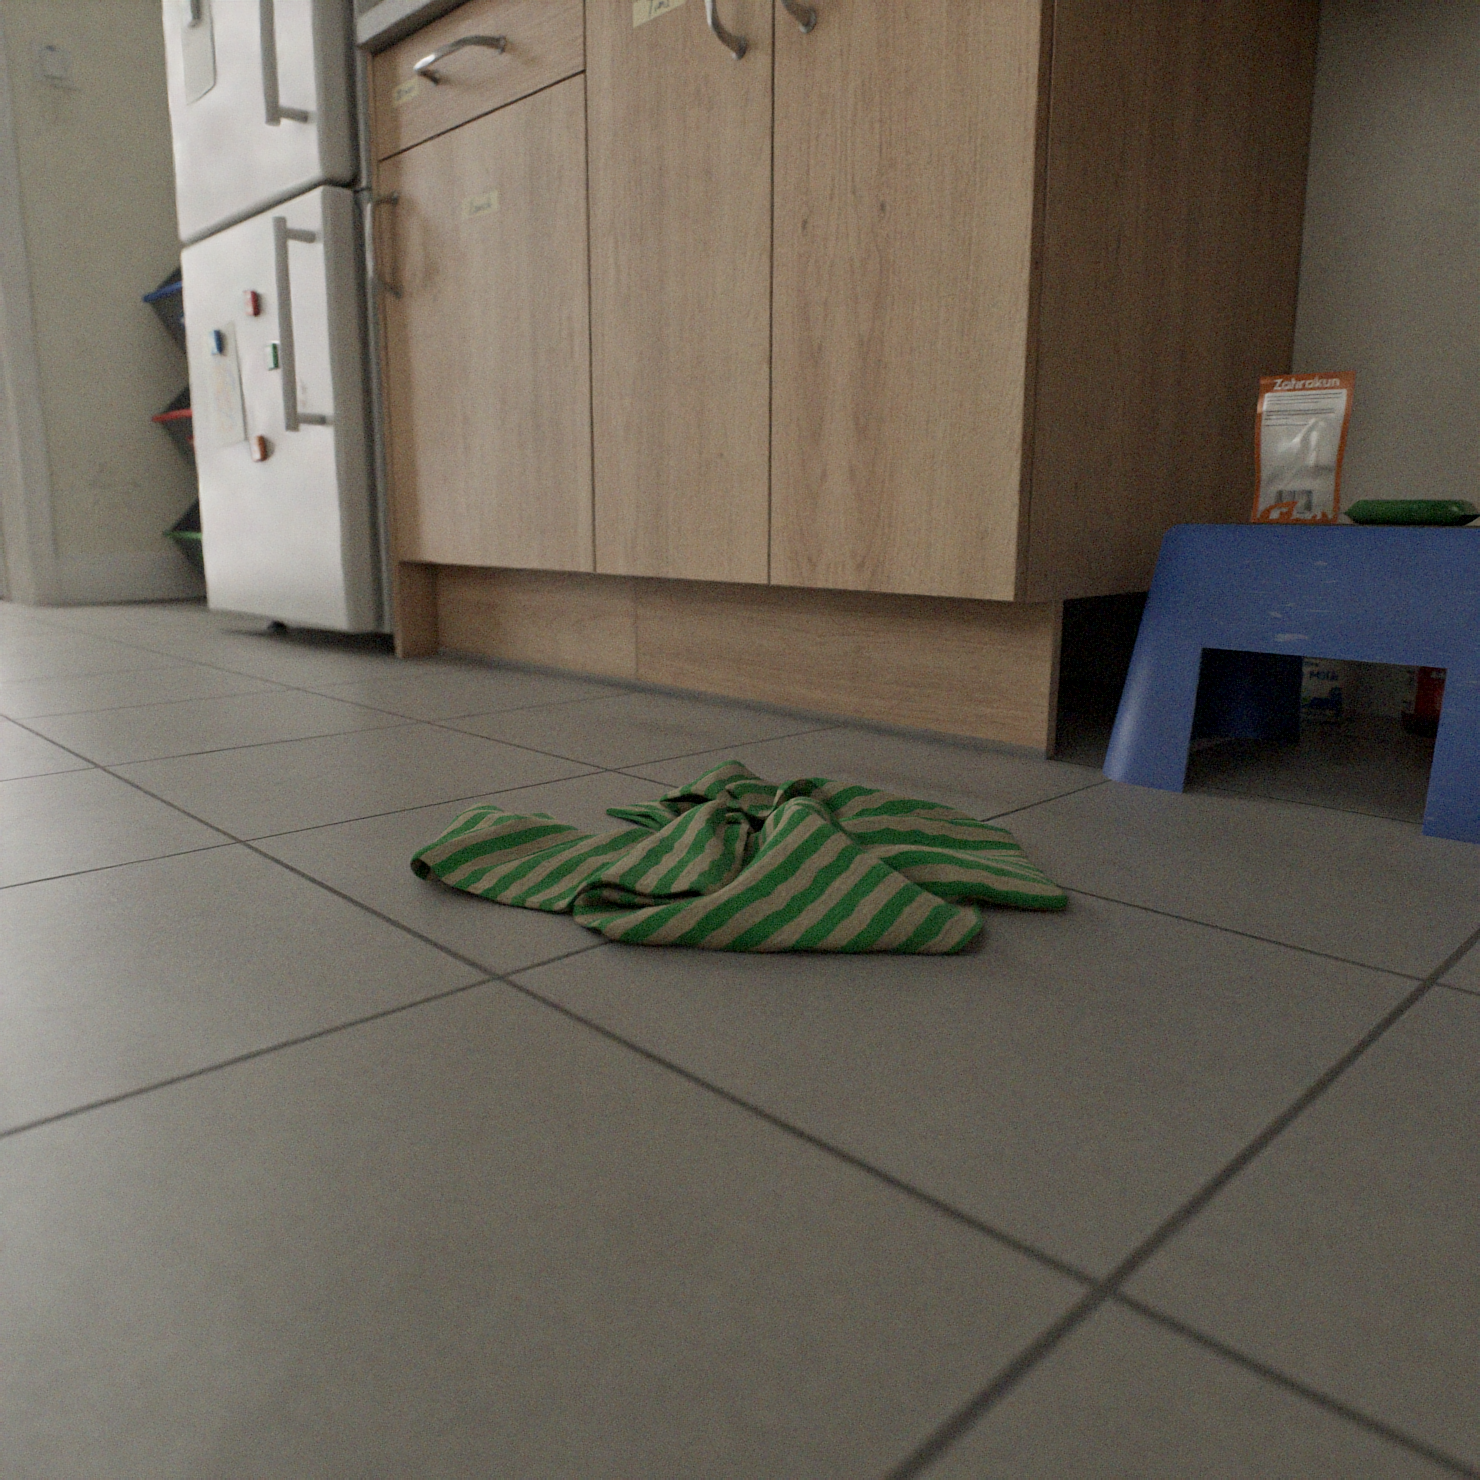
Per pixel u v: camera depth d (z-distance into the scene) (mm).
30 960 592
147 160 2802
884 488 1086
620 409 1344
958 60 967
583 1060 489
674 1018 530
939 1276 351
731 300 1193
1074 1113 447
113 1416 293
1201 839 821
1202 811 897
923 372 1036
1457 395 1230
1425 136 1217
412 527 1724
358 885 715
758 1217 380
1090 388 1038
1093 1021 527
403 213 1625
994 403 989
